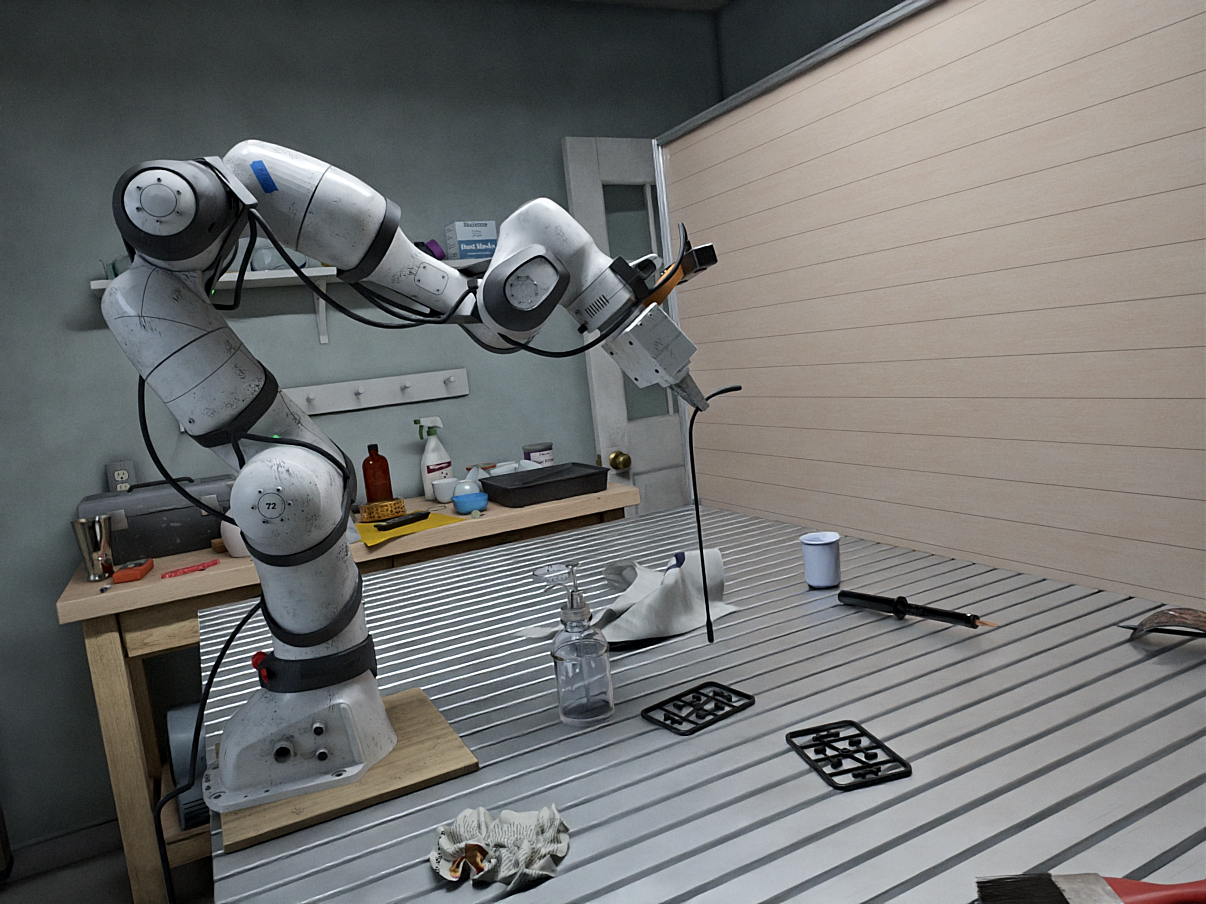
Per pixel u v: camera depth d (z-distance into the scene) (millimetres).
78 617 1873
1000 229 1389
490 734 1058
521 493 2388
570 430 3062
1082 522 1337
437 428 2840
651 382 1111
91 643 1926
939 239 1500
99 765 2447
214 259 949
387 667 1339
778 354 1951
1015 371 1404
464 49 2810
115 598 1904
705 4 3136
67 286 2347
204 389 914
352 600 977
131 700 1975
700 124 2079
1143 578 1263
